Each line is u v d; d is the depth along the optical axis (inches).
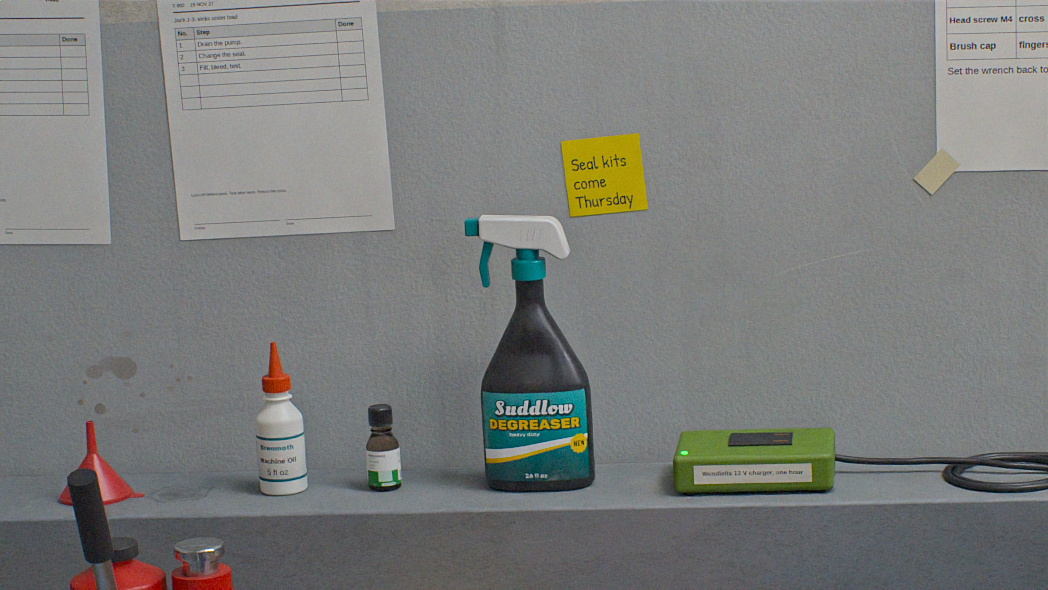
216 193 117.31
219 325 118.49
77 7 116.40
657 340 116.42
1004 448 115.63
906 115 113.34
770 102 113.88
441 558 112.36
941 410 115.62
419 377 117.93
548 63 114.61
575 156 115.23
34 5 116.60
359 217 116.80
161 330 118.83
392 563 112.64
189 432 119.60
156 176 117.50
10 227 118.66
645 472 115.50
